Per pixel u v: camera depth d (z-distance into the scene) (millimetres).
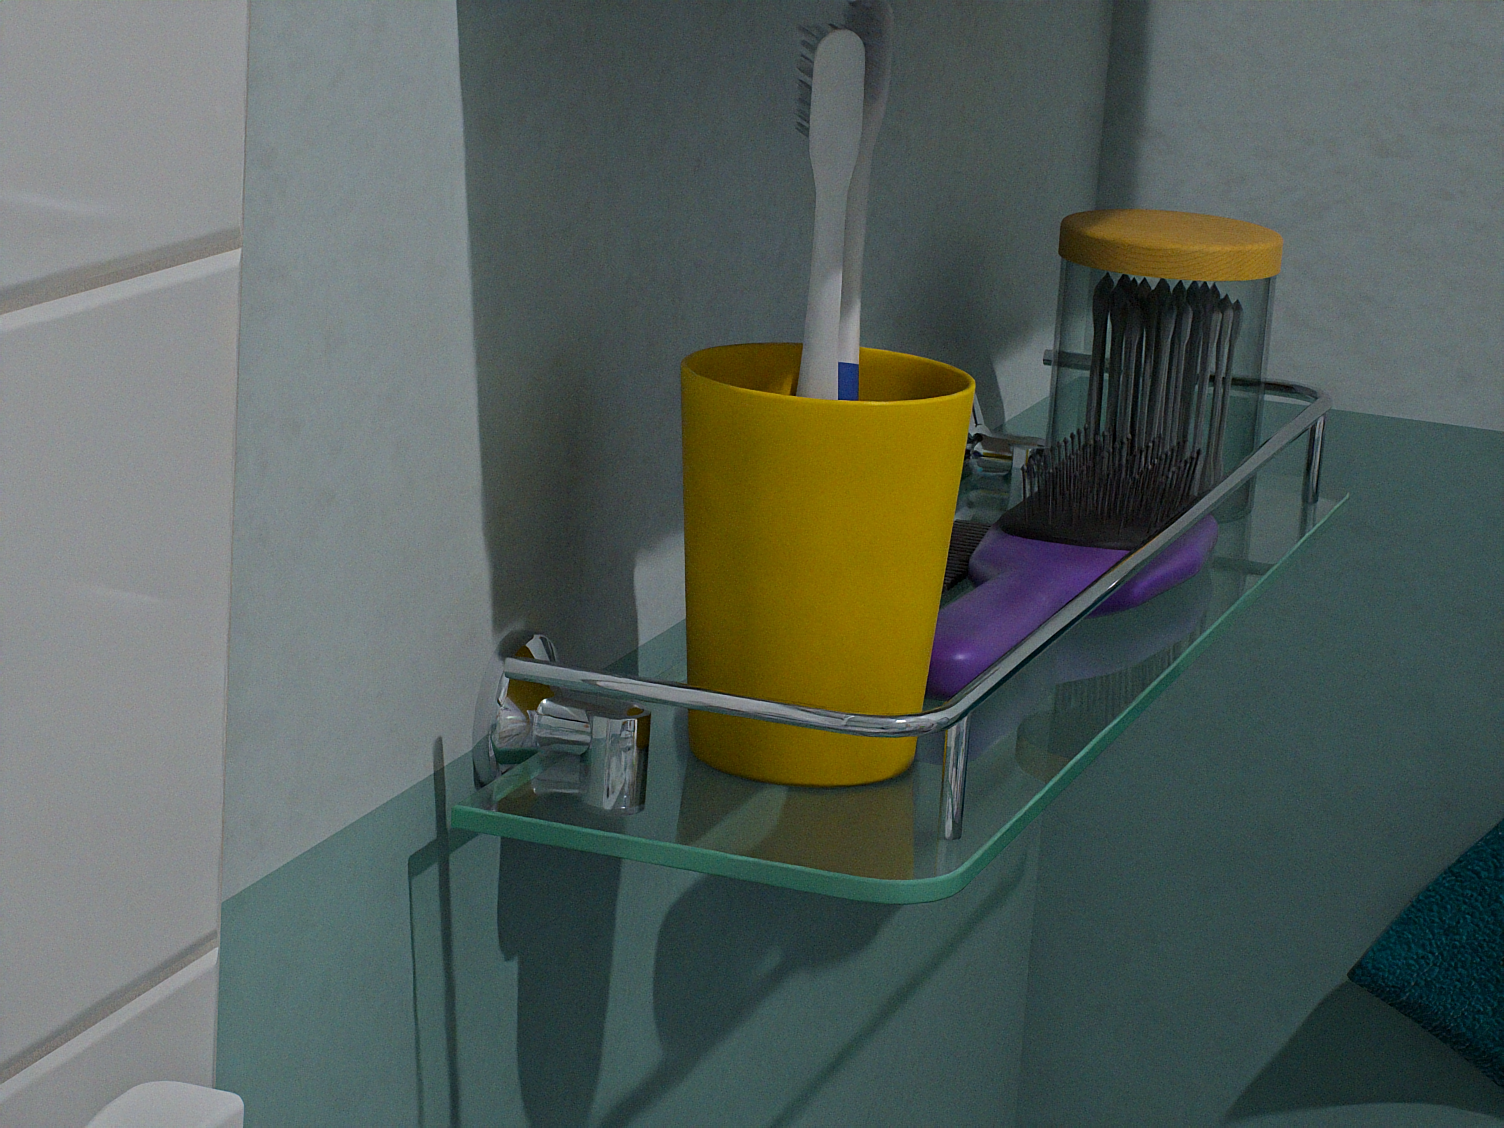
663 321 1027
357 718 874
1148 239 1219
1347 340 1437
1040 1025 1539
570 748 950
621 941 1067
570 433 975
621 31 968
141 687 756
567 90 939
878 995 1329
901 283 1232
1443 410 1429
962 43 1258
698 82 1027
